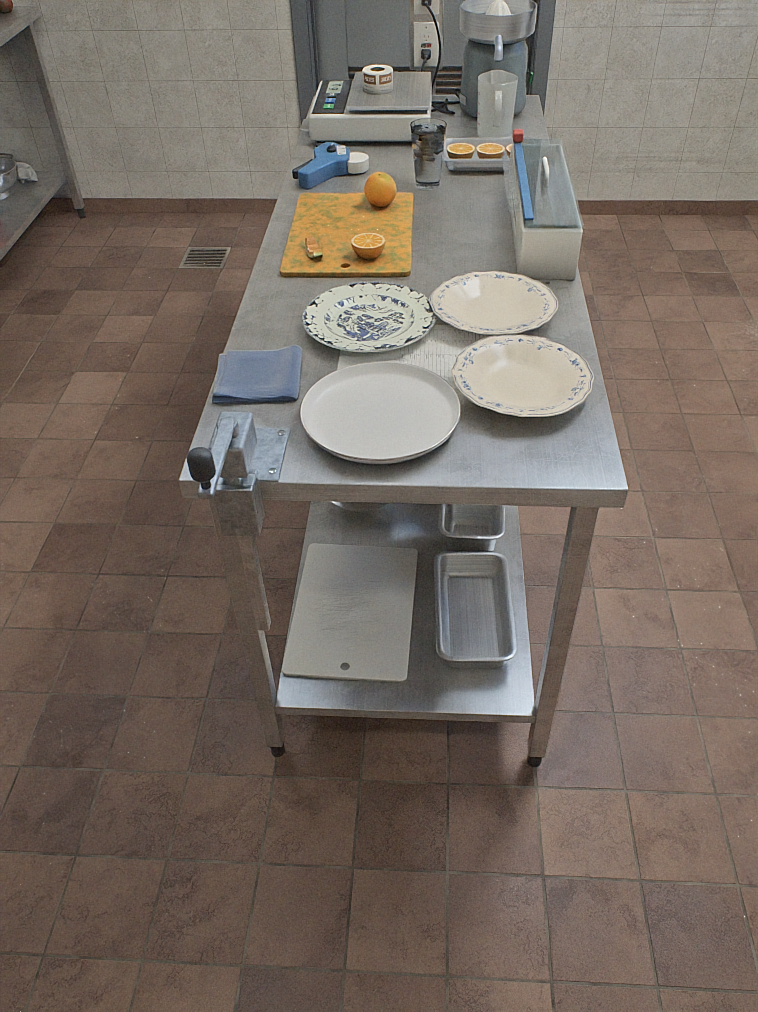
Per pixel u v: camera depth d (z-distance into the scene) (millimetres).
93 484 2649
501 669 1847
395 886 1726
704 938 1642
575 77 3571
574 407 1417
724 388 2952
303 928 1670
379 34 3597
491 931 1659
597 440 1352
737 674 2085
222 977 1608
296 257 1800
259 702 1780
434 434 1358
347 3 3521
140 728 2007
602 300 3403
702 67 3518
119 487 2636
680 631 2185
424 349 1552
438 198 2031
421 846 1786
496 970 1608
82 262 3730
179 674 2118
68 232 3950
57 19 3523
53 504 2585
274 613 2255
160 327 3321
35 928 1680
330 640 1899
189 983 1602
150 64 3627
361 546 2110
